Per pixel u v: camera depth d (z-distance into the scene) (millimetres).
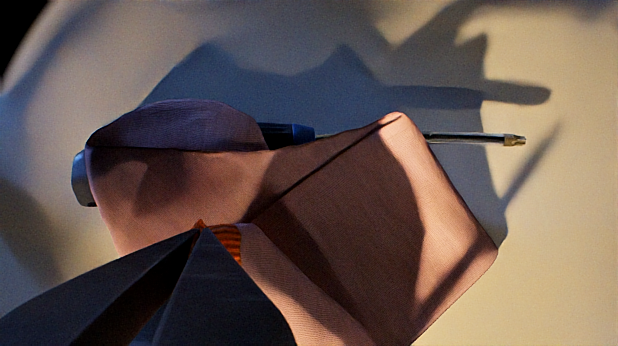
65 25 133
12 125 123
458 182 192
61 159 136
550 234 205
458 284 182
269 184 151
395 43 190
